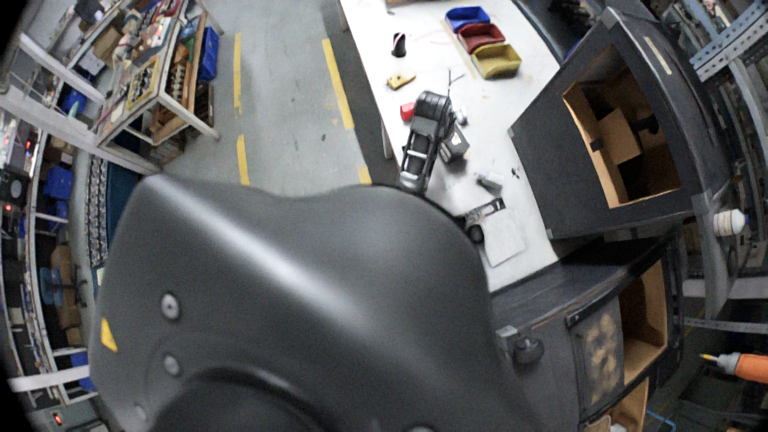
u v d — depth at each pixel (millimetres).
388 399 58
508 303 650
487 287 114
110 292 59
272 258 66
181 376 56
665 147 449
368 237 89
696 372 1321
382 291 73
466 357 73
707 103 258
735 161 885
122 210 1266
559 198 689
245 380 56
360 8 968
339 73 1794
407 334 66
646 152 526
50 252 1347
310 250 75
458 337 78
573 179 602
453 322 81
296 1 1959
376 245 87
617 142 485
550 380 447
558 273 713
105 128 900
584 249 792
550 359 456
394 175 1667
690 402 1027
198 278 62
